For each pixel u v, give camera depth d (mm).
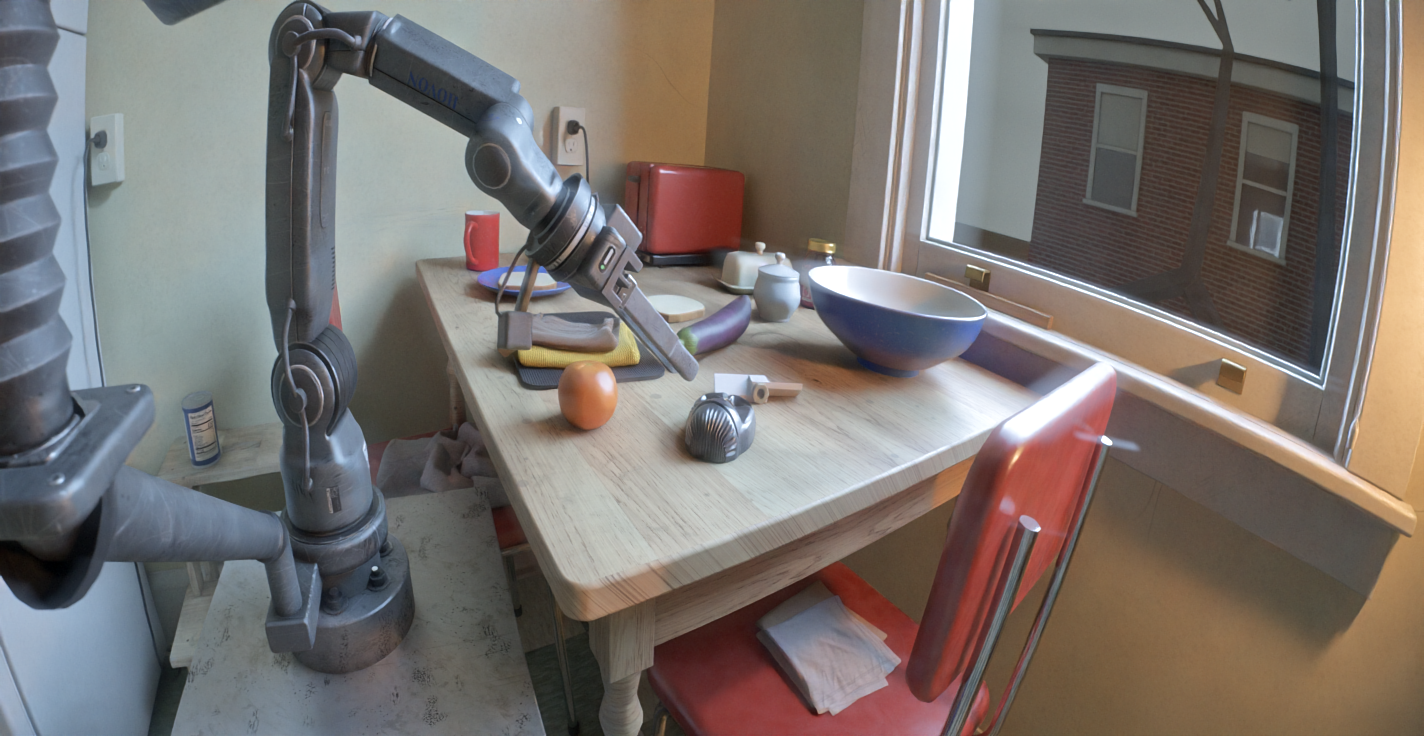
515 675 485
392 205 1193
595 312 940
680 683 704
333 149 417
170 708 860
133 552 117
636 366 738
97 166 705
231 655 405
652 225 1308
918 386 798
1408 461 350
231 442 982
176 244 893
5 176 53
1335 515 448
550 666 1318
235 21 873
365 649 447
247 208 986
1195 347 673
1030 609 902
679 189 1320
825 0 1207
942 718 669
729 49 1522
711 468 537
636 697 526
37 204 64
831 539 643
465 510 698
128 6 698
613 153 1498
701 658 747
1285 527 514
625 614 475
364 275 1187
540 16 1292
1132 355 766
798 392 704
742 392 686
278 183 365
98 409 90
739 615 830
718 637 786
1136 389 691
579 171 1454
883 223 1120
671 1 1485
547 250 430
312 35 341
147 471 919
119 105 738
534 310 936
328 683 421
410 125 1175
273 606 364
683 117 1596
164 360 916
